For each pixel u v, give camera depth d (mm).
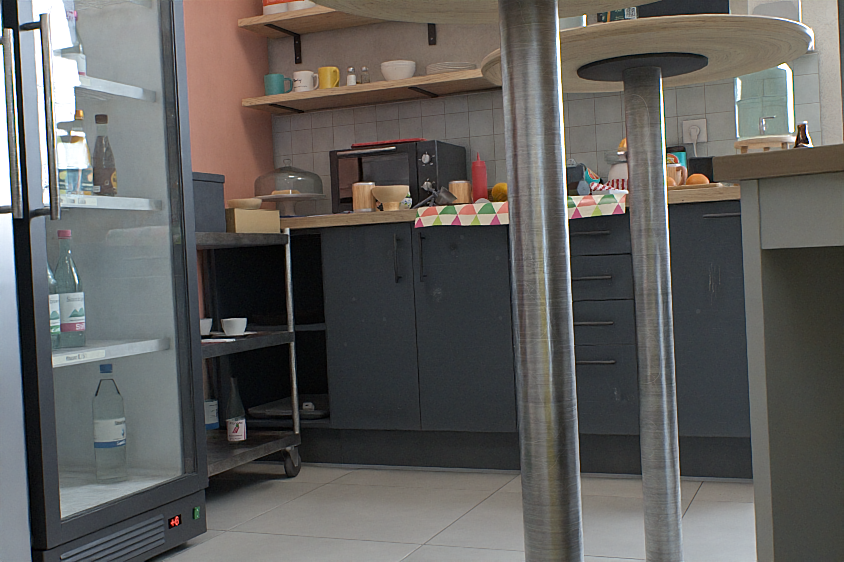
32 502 2180
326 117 4207
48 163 2150
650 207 1853
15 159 2023
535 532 1177
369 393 3535
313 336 4253
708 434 3092
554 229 1166
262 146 4246
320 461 3693
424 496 3142
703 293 3084
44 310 2188
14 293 2084
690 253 3095
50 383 2196
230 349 3138
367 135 4137
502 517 2842
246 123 4138
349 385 3564
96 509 2319
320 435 3690
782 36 1681
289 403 4085
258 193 4202
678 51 1765
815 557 1212
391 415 3505
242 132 4107
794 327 1173
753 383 1092
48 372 2191
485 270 3354
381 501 3104
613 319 3194
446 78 3716
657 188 1854
